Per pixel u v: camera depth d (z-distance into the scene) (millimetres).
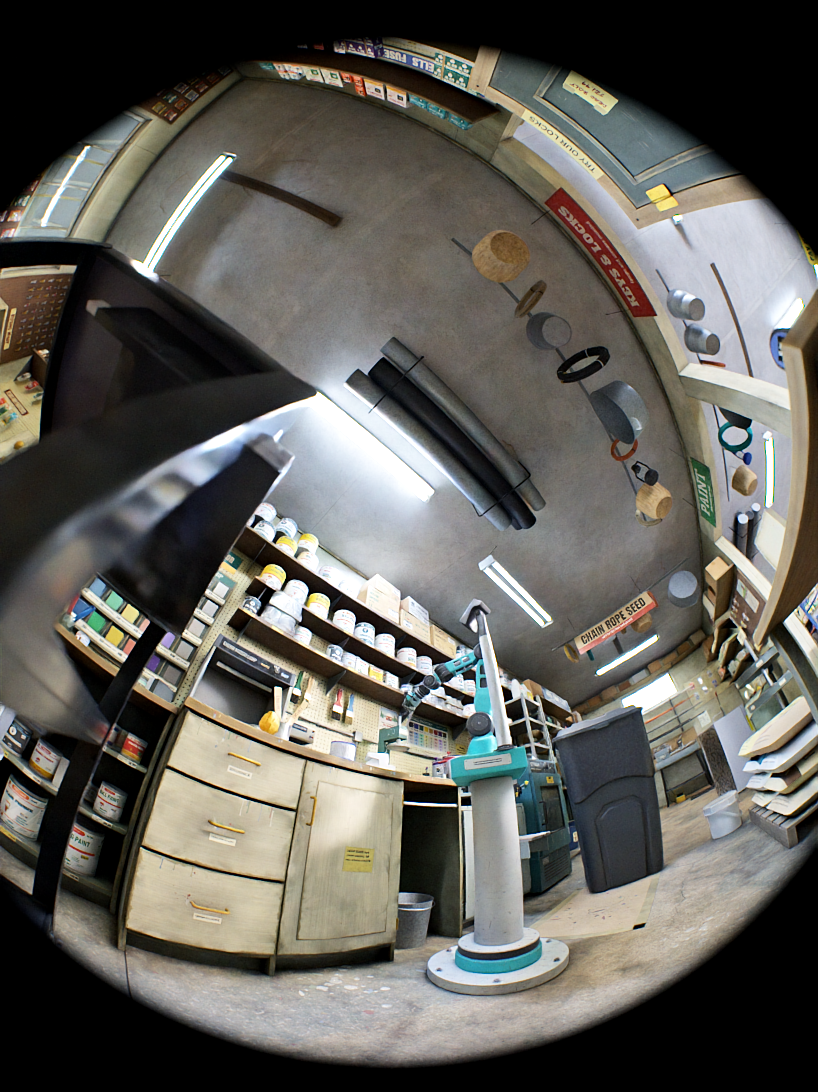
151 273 196
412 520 2473
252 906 331
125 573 435
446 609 3123
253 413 196
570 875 1013
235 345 265
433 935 524
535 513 2353
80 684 125
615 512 2266
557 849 1178
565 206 618
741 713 1155
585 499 2224
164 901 200
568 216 681
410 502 2370
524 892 828
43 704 70
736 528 2090
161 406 123
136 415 106
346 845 655
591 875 672
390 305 1466
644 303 858
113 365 280
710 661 2999
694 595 2051
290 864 507
